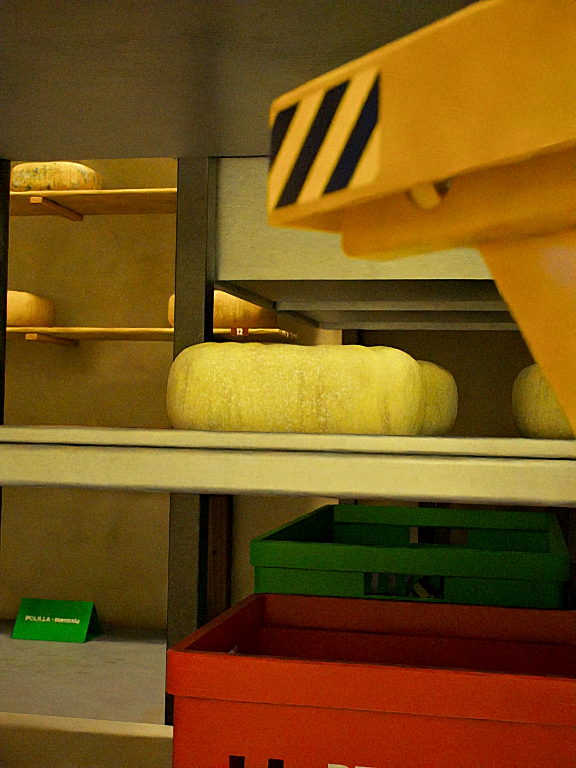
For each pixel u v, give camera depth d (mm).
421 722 829
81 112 1100
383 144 268
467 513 1969
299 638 1137
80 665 2379
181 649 875
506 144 229
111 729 1251
